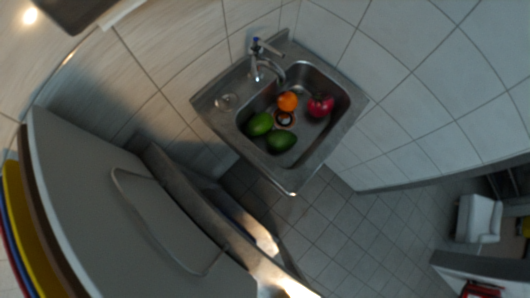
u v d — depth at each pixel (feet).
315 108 1.899
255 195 4.182
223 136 1.578
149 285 0.399
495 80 0.657
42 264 0.256
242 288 0.844
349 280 3.709
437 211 4.222
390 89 1.660
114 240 0.430
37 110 0.374
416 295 3.504
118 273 0.337
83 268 0.246
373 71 1.663
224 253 1.137
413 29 1.008
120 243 0.445
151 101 1.144
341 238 3.995
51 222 0.259
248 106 1.732
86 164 0.567
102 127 0.895
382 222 4.118
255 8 1.229
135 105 1.039
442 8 0.686
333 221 4.098
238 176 4.273
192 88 1.425
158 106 1.240
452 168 1.576
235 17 1.166
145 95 1.060
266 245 3.305
